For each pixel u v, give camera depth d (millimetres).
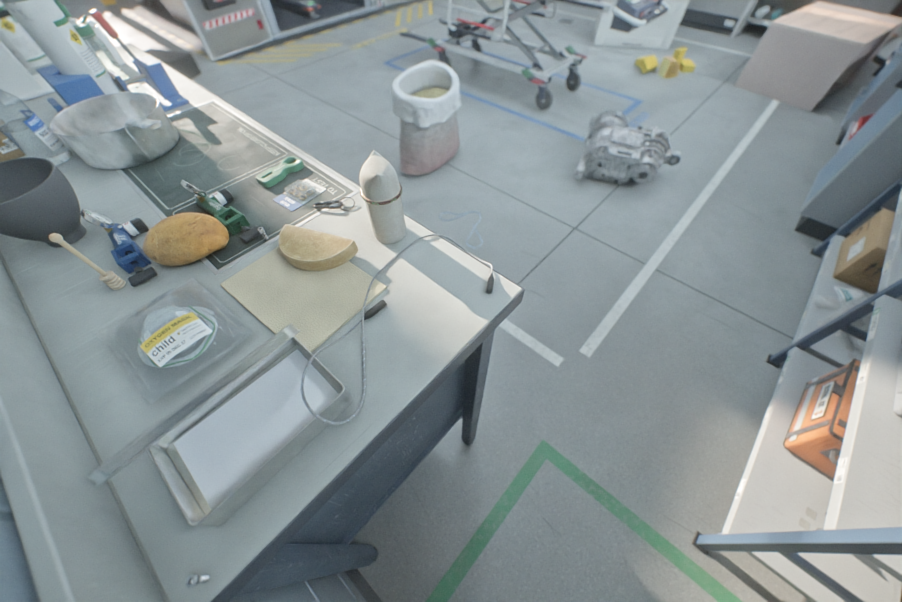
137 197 683
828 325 1223
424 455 963
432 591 1022
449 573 1046
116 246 569
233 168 740
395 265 572
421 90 2136
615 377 1419
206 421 415
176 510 367
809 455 1065
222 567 338
